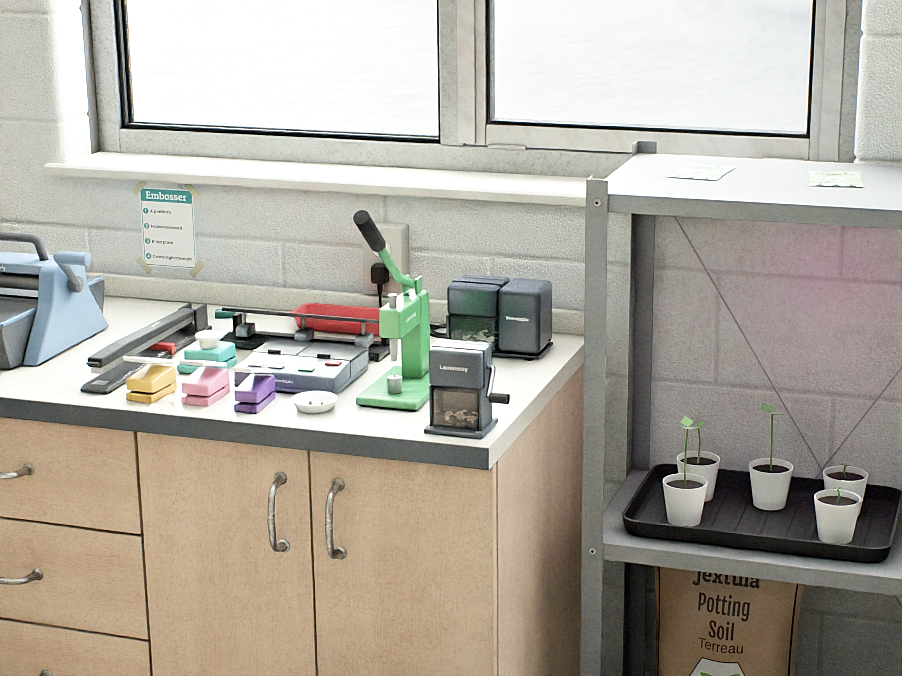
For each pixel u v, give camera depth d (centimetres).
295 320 305.3
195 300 323.2
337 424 257.8
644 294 296.6
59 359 290.6
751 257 291.1
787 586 293.8
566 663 303.2
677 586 299.2
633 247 293.2
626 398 305.2
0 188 334.6
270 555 267.0
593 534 274.6
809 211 249.9
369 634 265.2
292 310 317.3
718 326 296.6
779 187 261.6
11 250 337.7
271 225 318.2
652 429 305.3
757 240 290.0
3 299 298.4
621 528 280.4
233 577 270.3
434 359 250.7
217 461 265.4
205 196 320.9
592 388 267.8
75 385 277.1
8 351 283.4
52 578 281.6
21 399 270.9
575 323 300.3
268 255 320.0
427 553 258.1
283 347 281.6
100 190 327.6
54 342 290.5
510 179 309.3
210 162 327.9
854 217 248.1
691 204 255.2
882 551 264.7
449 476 253.4
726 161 281.8
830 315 289.6
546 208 300.3
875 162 280.7
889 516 282.9
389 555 260.3
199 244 324.0
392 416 261.0
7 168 332.8
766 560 267.7
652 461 306.9
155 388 268.5
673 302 297.6
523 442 264.8
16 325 285.0
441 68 313.1
